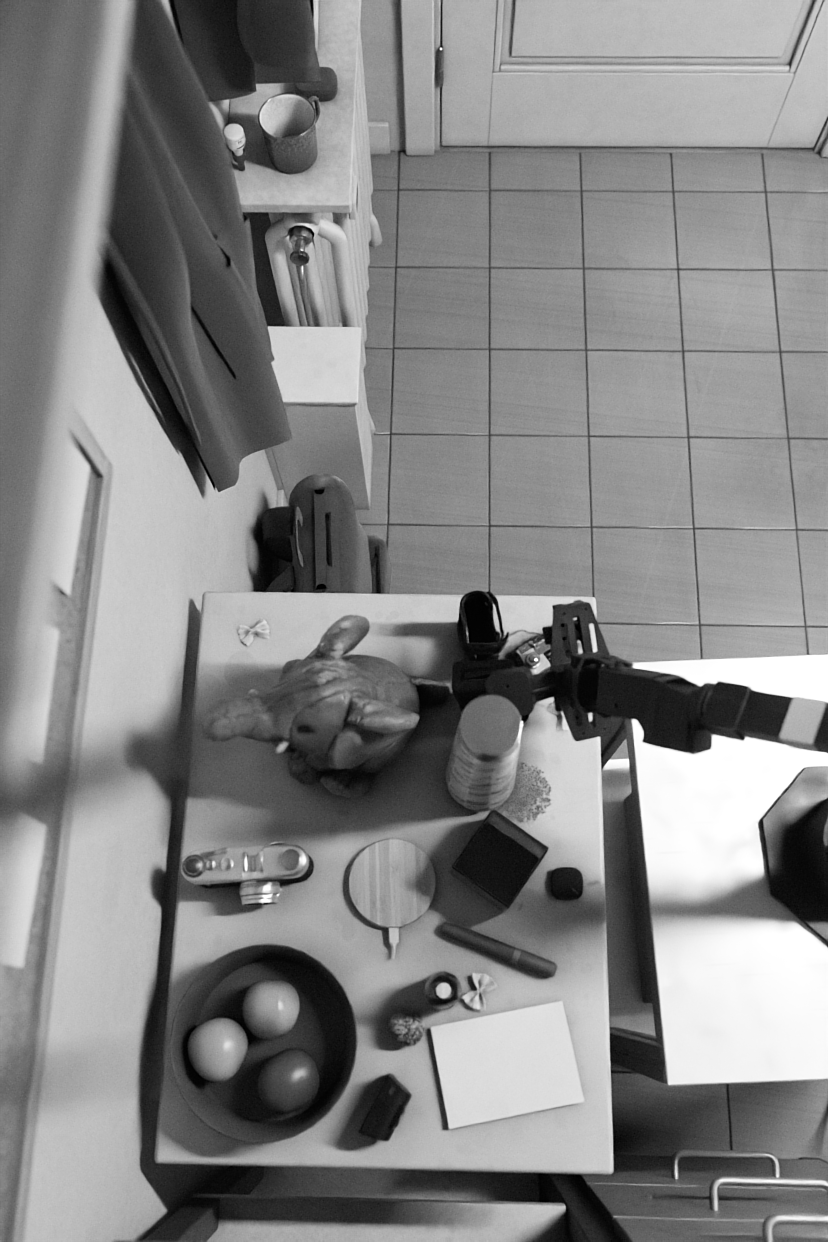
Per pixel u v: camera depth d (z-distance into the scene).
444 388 2.320
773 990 1.232
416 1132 1.202
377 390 2.322
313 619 1.386
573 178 2.479
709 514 2.222
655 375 2.321
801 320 2.356
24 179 0.381
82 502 0.939
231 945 1.266
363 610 1.388
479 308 2.379
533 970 1.240
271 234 1.687
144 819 1.219
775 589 2.170
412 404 2.310
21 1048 0.838
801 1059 1.210
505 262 2.414
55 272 0.369
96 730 1.045
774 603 2.161
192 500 1.429
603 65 2.282
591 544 2.208
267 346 1.277
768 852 1.270
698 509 2.226
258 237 1.899
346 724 1.158
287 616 1.388
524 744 1.332
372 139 2.462
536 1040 1.220
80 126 0.388
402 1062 1.224
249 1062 1.224
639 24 2.182
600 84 2.320
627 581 2.181
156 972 1.281
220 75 1.375
